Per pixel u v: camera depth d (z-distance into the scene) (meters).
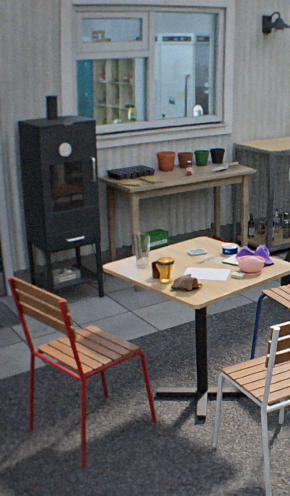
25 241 4.577
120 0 4.426
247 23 5.296
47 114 4.167
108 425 3.132
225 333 4.175
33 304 2.693
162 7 4.715
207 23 7.678
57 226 4.207
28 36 4.077
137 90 7.953
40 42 4.148
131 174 4.707
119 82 8.796
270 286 4.969
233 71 5.331
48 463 2.804
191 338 4.087
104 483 2.708
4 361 3.668
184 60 7.048
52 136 3.980
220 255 3.330
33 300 2.675
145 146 5.039
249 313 4.484
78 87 9.784
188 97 7.144
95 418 3.182
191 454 2.953
